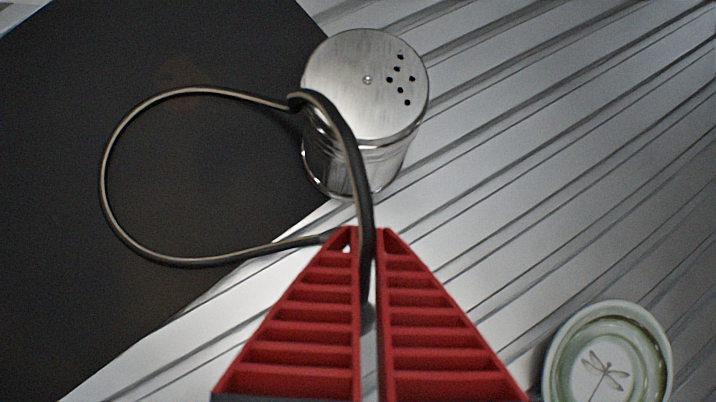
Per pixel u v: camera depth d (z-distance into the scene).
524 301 0.326
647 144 0.362
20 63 0.337
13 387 0.283
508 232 0.348
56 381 0.288
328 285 0.168
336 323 0.164
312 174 0.317
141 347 0.301
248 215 0.324
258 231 0.322
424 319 0.163
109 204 0.315
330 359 0.148
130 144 0.329
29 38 0.343
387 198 0.336
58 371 0.290
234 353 0.305
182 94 0.336
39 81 0.335
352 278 0.172
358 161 0.185
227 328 0.308
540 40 0.375
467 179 0.342
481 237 0.334
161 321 0.304
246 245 0.319
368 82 0.240
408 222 0.332
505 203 0.341
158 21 0.352
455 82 0.359
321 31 0.359
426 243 0.330
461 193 0.340
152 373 0.298
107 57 0.343
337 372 0.141
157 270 0.311
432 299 0.170
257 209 0.325
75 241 0.311
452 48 0.380
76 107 0.332
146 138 0.331
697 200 0.367
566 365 0.308
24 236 0.308
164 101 0.338
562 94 0.378
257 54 0.351
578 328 0.310
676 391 0.317
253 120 0.339
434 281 0.174
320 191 0.331
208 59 0.347
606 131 0.360
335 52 0.244
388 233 0.194
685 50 0.388
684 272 0.345
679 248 0.343
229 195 0.326
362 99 0.239
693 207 0.365
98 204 0.318
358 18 0.366
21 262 0.304
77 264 0.307
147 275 0.310
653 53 0.383
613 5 0.391
